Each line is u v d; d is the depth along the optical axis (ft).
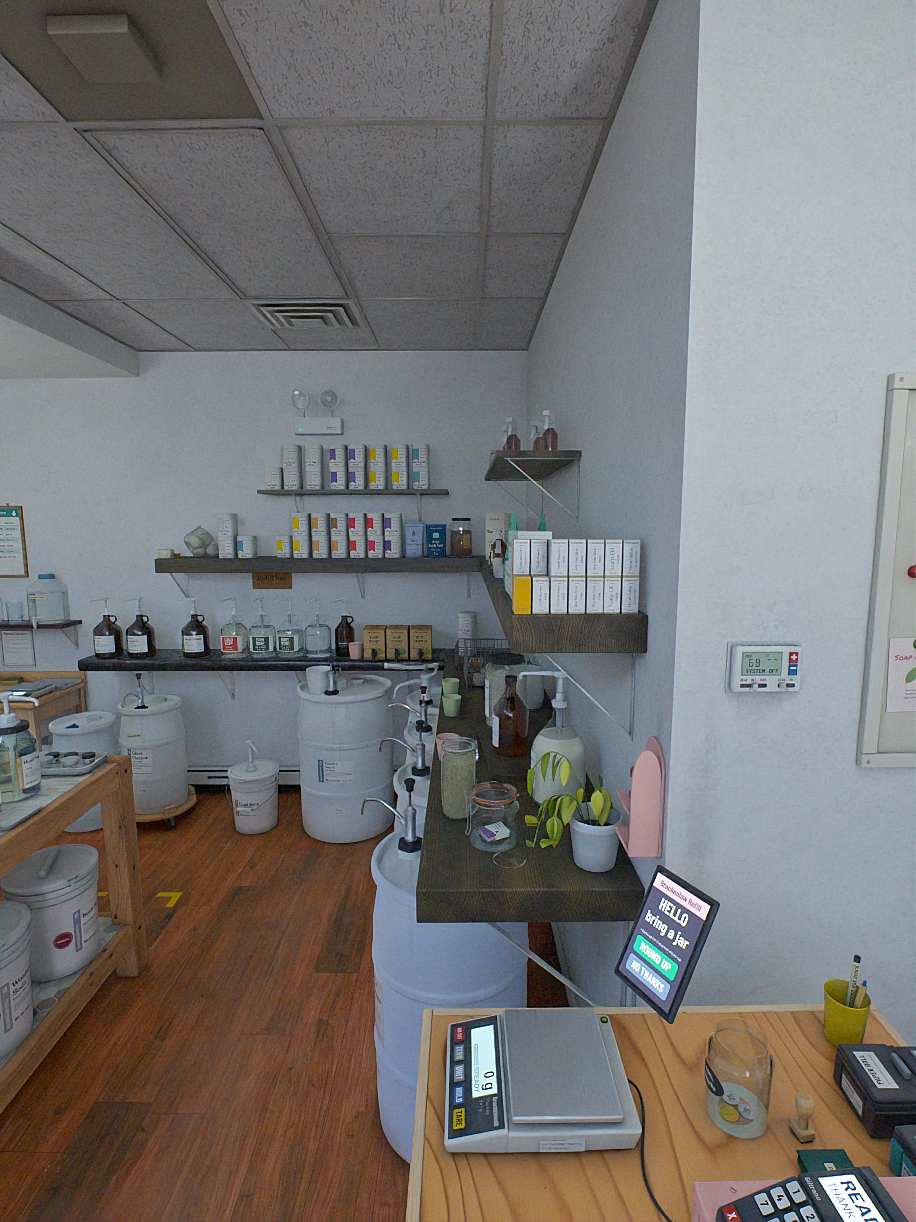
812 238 3.651
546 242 7.972
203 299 9.888
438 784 6.513
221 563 12.461
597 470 6.270
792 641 3.964
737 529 3.881
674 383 3.979
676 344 3.936
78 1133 6.094
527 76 4.983
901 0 3.477
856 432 3.805
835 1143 2.780
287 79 5.002
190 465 13.158
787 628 3.968
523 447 13.149
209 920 9.487
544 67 4.882
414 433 13.097
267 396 12.977
